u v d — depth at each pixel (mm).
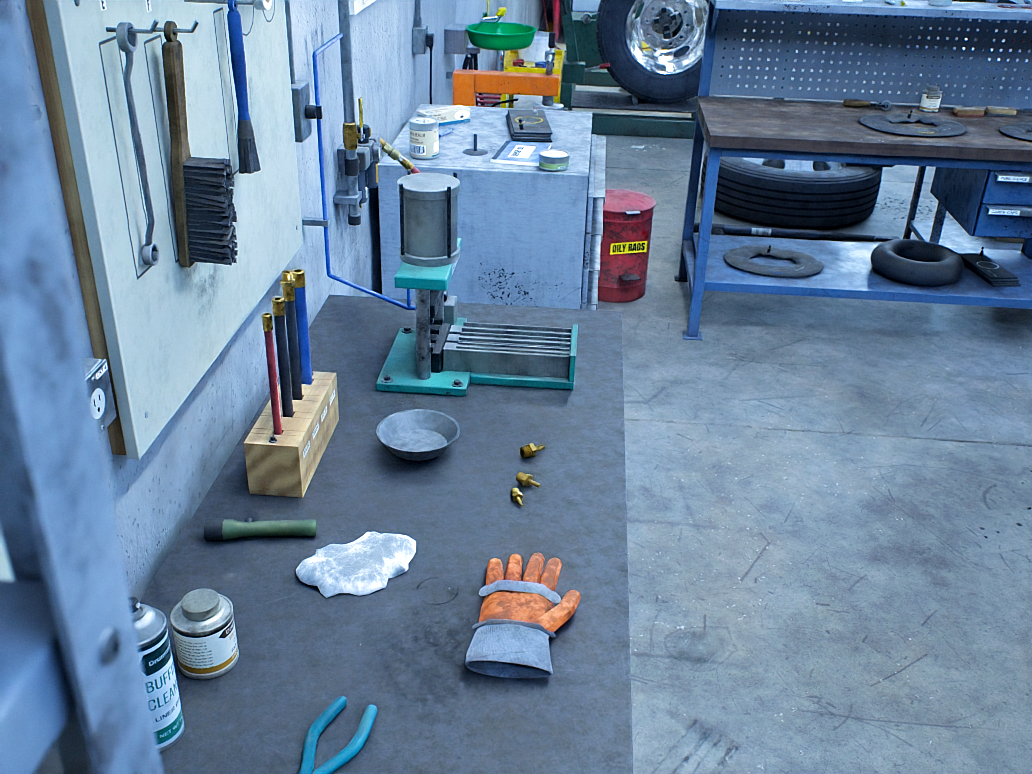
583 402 2008
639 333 4326
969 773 2320
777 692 2521
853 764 2332
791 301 4675
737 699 2496
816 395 3884
